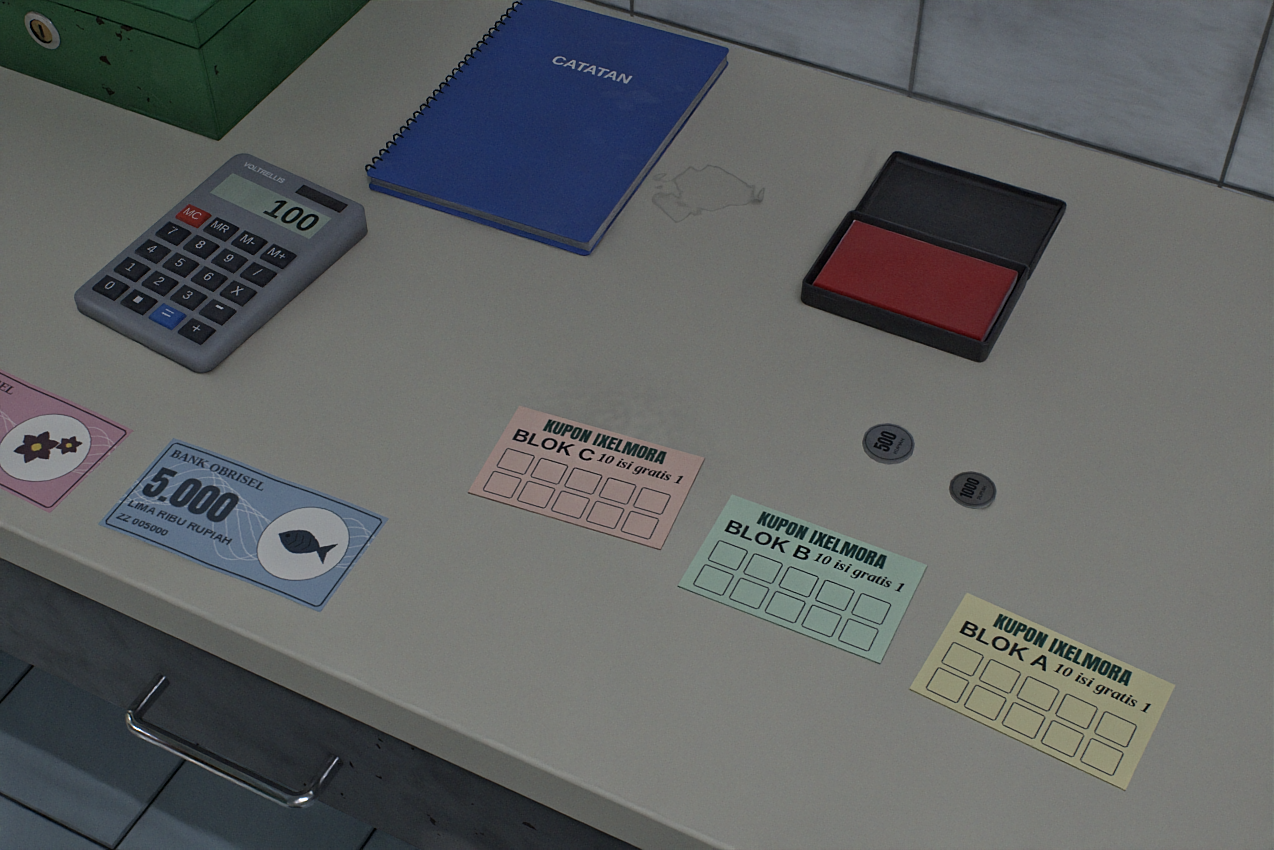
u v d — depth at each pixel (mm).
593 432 930
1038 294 1002
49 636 974
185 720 964
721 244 1032
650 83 1119
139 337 970
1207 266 1018
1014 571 867
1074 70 1063
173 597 858
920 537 882
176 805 1635
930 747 799
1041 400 946
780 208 1054
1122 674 824
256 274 989
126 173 1079
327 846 1606
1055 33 1052
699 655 834
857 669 828
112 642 939
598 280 1012
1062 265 1019
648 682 823
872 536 883
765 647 837
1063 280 1010
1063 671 825
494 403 946
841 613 849
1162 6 1008
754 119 1113
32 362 968
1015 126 1110
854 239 1014
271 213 1024
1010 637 839
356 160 1086
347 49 1165
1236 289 1005
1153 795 782
